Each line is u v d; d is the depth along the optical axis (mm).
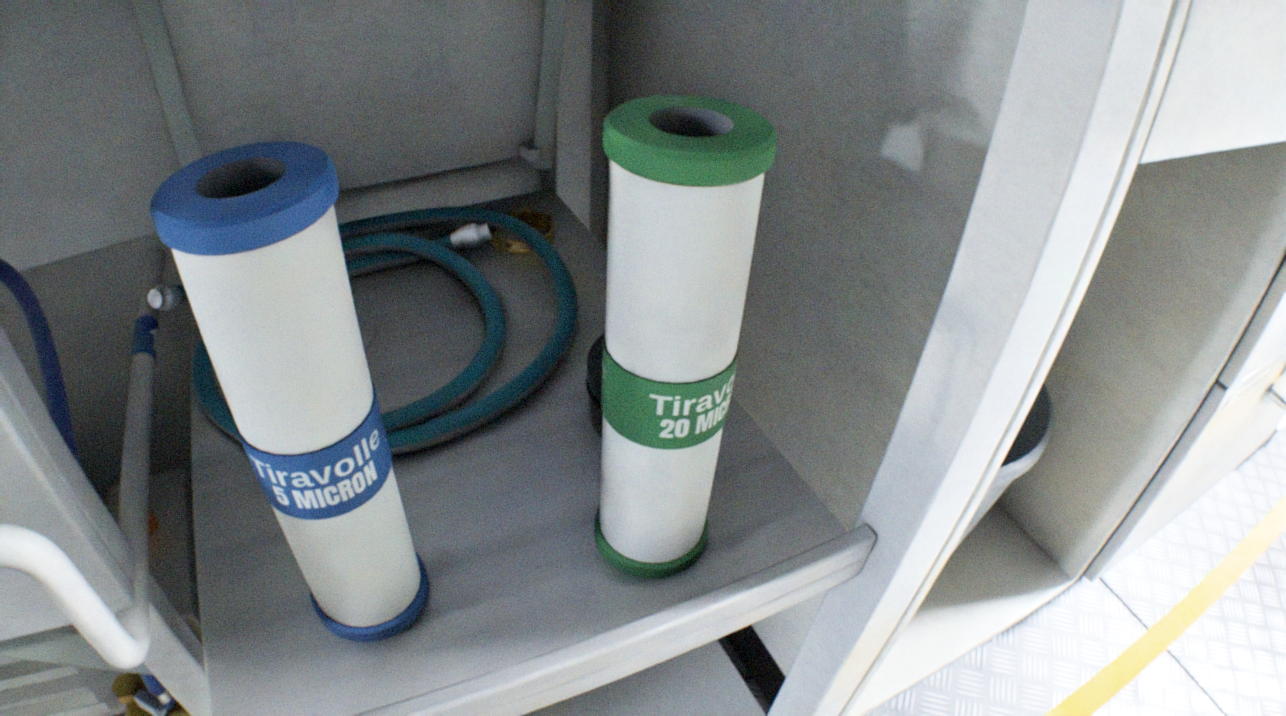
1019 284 273
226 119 587
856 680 511
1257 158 493
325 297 248
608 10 727
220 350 244
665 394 316
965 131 372
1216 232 551
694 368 308
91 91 517
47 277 635
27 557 235
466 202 799
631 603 390
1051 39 226
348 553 319
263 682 341
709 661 744
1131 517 734
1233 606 844
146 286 545
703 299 286
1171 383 633
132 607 322
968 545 851
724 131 278
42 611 298
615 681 725
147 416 436
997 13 327
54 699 525
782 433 637
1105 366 708
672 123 285
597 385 456
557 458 473
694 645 384
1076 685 781
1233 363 584
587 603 389
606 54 758
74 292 658
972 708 771
